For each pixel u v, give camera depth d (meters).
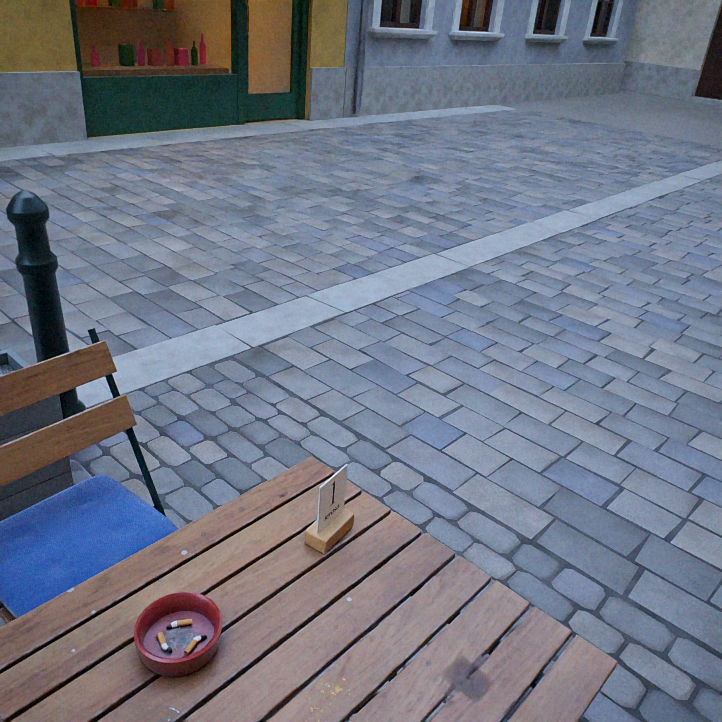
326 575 0.972
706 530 2.227
